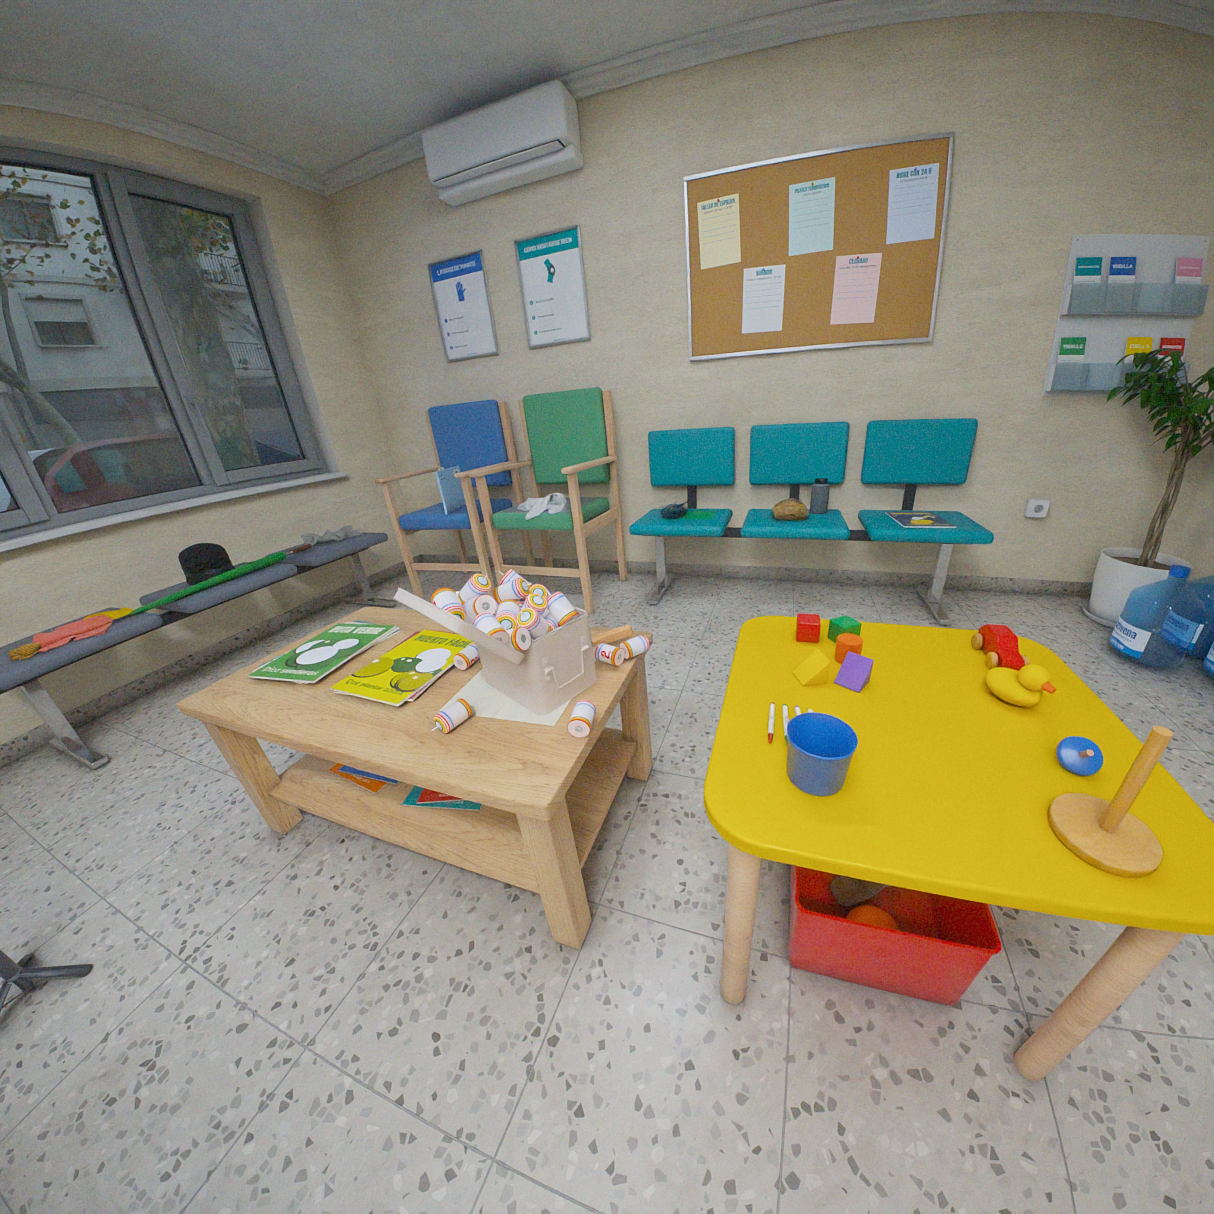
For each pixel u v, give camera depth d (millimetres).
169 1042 669
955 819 465
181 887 954
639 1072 636
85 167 1420
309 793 1040
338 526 2656
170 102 1466
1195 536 1683
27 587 1426
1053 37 1226
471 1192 519
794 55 1514
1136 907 353
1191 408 1307
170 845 1065
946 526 1725
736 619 2065
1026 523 1969
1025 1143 501
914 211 1614
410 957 810
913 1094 575
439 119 1919
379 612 1318
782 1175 516
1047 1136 502
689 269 1958
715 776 556
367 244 2388
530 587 843
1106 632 1693
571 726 722
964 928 687
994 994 673
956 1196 469
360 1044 680
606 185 1922
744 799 519
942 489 2031
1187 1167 417
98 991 736
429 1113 598
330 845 1057
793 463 2135
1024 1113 531
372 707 854
